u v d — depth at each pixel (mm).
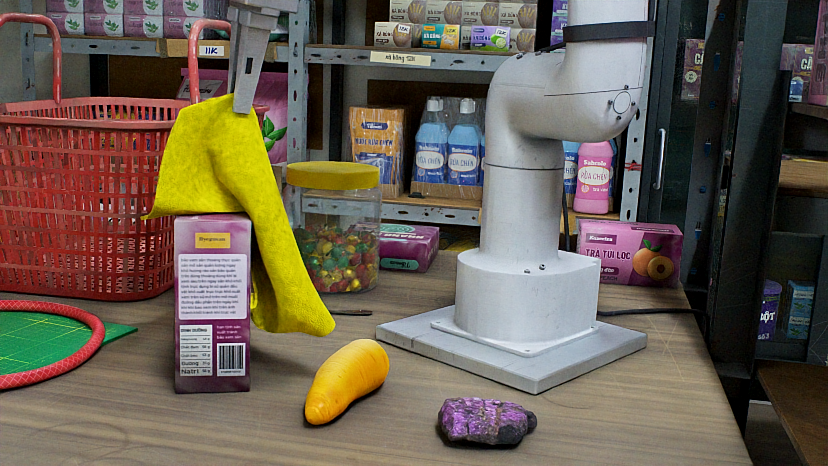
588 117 738
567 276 843
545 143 841
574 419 717
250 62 713
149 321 923
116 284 1053
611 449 663
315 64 2534
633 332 909
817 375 864
